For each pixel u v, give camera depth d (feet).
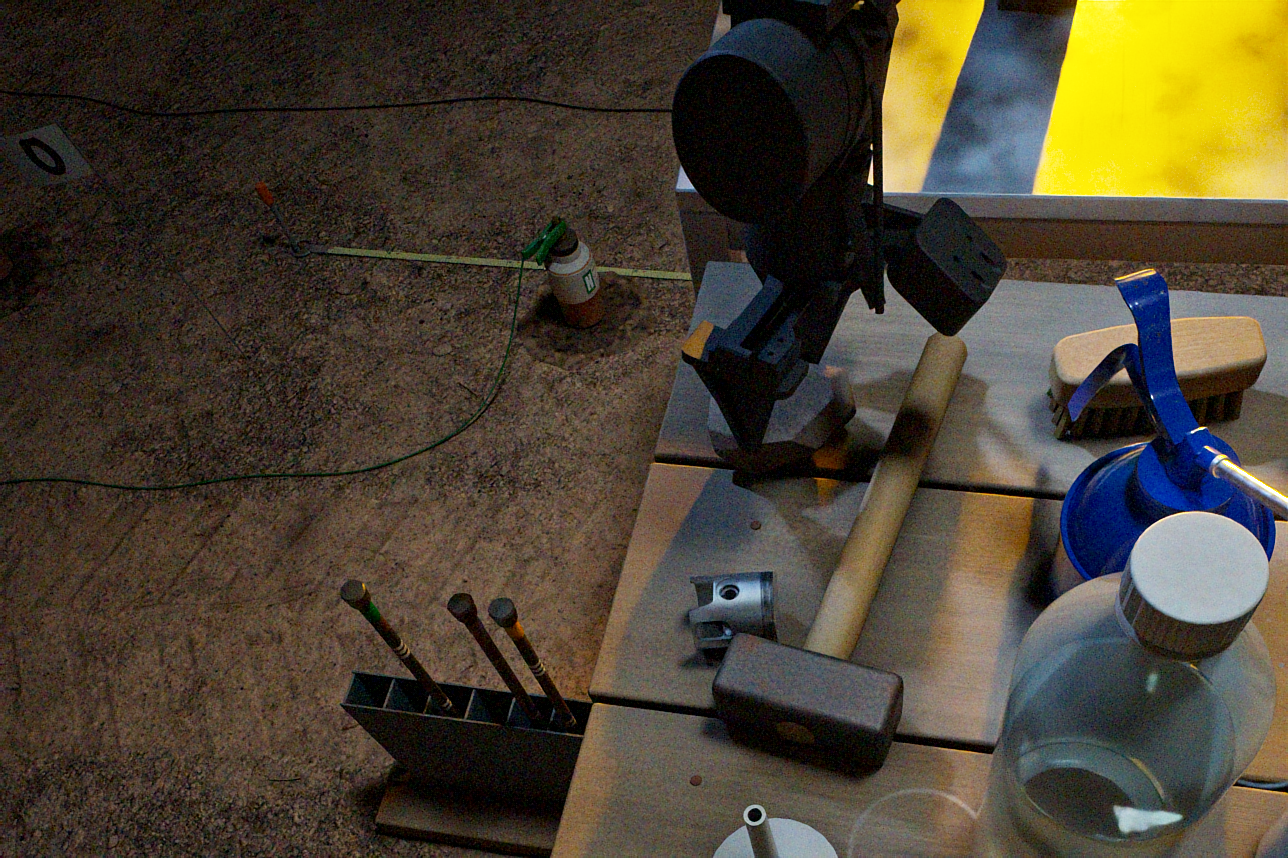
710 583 1.894
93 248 5.470
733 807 1.816
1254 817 1.724
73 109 5.883
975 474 2.010
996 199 2.108
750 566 1.985
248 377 5.047
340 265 5.259
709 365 1.705
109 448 4.975
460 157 5.453
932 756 1.815
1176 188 2.064
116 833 4.248
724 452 2.010
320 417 4.921
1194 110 2.132
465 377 4.924
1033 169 2.117
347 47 5.849
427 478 4.734
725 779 1.836
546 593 4.459
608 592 4.431
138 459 4.934
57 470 4.957
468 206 5.321
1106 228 2.139
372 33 5.873
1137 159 2.100
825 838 1.781
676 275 5.016
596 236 5.164
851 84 1.388
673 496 2.058
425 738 3.574
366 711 3.444
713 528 2.023
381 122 5.605
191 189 5.559
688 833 1.807
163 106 5.820
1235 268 4.726
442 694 3.343
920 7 2.317
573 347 4.910
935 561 1.951
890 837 1.771
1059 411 2.005
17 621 4.667
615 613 1.976
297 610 4.547
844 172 1.549
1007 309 2.144
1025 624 1.888
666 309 4.956
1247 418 1.998
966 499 1.993
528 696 3.245
